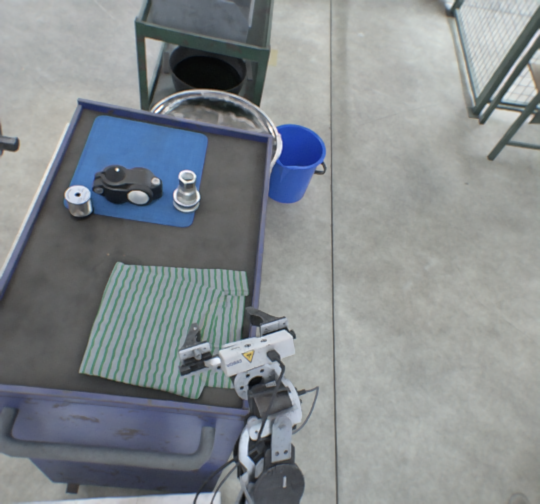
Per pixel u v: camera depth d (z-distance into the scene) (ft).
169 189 3.451
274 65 9.382
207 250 3.231
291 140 7.418
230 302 3.035
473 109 9.498
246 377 2.072
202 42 5.038
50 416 2.814
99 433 3.073
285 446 1.875
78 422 2.890
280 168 6.869
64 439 3.241
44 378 2.614
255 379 2.135
